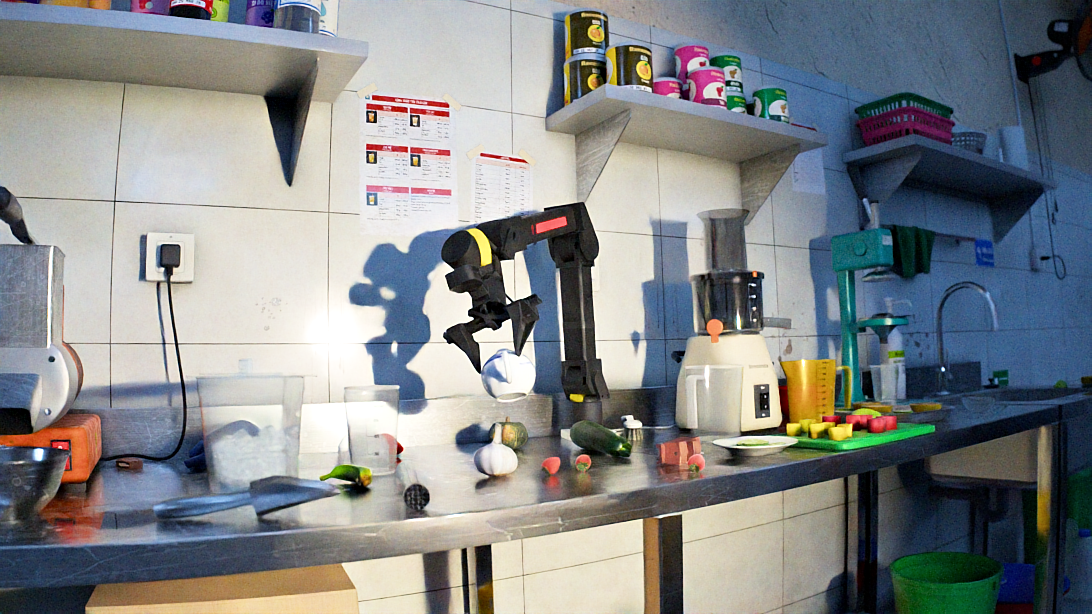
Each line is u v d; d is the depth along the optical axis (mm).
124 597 830
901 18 2489
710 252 1872
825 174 2145
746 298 1499
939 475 1953
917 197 2405
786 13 2135
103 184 1166
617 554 1653
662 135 1705
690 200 1852
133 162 1196
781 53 2101
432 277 1481
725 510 1831
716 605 1794
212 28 1057
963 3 2783
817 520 2011
